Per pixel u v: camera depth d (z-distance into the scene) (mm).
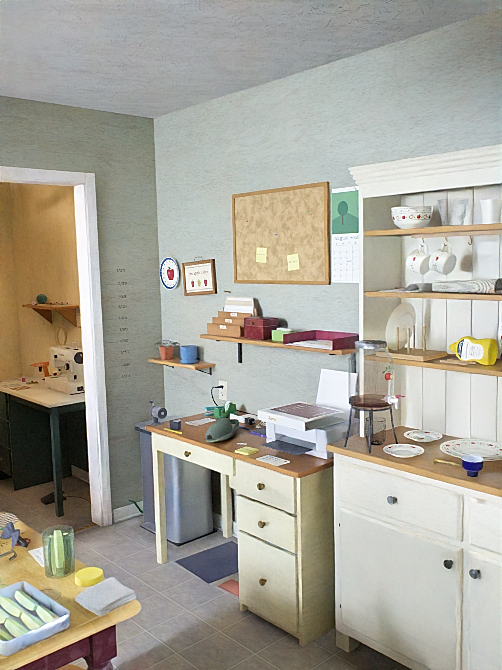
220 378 3774
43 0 2190
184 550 3617
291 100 3162
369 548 2487
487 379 2521
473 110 2477
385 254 2692
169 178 3962
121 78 3137
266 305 3428
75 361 4268
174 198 3943
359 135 2881
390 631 2449
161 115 3954
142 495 4158
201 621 2904
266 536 2773
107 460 3950
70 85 3240
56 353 4443
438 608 2280
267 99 3282
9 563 1848
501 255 2433
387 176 2463
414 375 2767
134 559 3523
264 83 3288
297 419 2725
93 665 1601
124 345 3996
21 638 1427
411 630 2376
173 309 4059
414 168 2363
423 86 2625
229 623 2883
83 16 2339
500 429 2501
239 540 2913
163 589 3194
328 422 2819
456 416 2636
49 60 2835
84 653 1594
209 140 3649
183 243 3918
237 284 3585
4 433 4632
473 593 2171
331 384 3058
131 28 2470
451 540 2238
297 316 3267
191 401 4008
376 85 2791
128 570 3400
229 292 3630
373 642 2543
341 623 2638
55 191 4767
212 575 3318
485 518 2113
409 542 2346
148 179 4032
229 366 3703
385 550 2430
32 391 4433
